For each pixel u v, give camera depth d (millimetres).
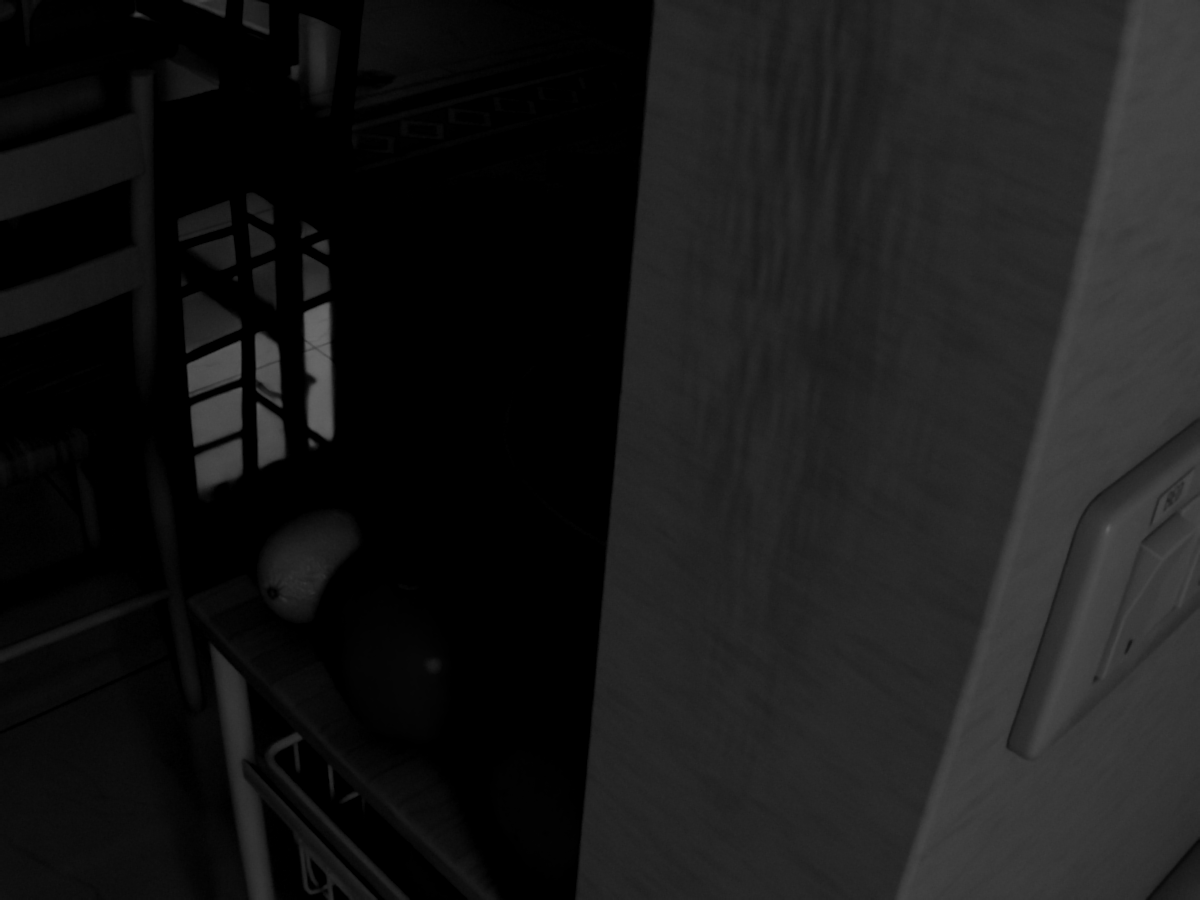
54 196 1346
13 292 1379
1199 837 700
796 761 370
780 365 329
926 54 270
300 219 3158
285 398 2521
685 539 375
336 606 725
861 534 327
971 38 261
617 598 406
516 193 3336
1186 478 337
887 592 326
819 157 300
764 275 323
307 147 2318
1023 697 345
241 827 838
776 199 313
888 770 345
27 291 1390
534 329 2784
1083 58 244
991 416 288
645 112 334
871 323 304
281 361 2629
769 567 354
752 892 404
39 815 1657
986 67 261
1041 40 250
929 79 272
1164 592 368
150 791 1716
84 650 1924
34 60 1772
